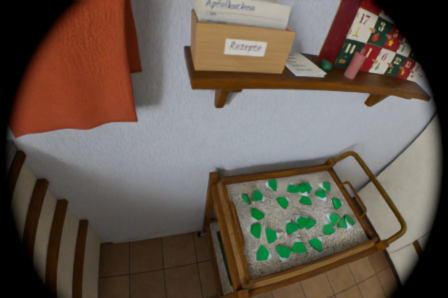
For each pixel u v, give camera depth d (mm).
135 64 364
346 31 356
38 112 325
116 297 940
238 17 284
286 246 596
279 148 756
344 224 661
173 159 661
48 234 585
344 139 818
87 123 371
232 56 310
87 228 829
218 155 701
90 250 882
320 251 589
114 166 618
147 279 1026
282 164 858
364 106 671
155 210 923
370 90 400
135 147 576
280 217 659
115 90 344
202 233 1168
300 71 357
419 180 967
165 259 1110
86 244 853
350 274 1165
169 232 1159
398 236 583
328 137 776
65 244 677
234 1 267
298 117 640
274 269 548
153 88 445
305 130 704
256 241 596
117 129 509
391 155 1102
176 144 607
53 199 647
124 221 944
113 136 524
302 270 559
